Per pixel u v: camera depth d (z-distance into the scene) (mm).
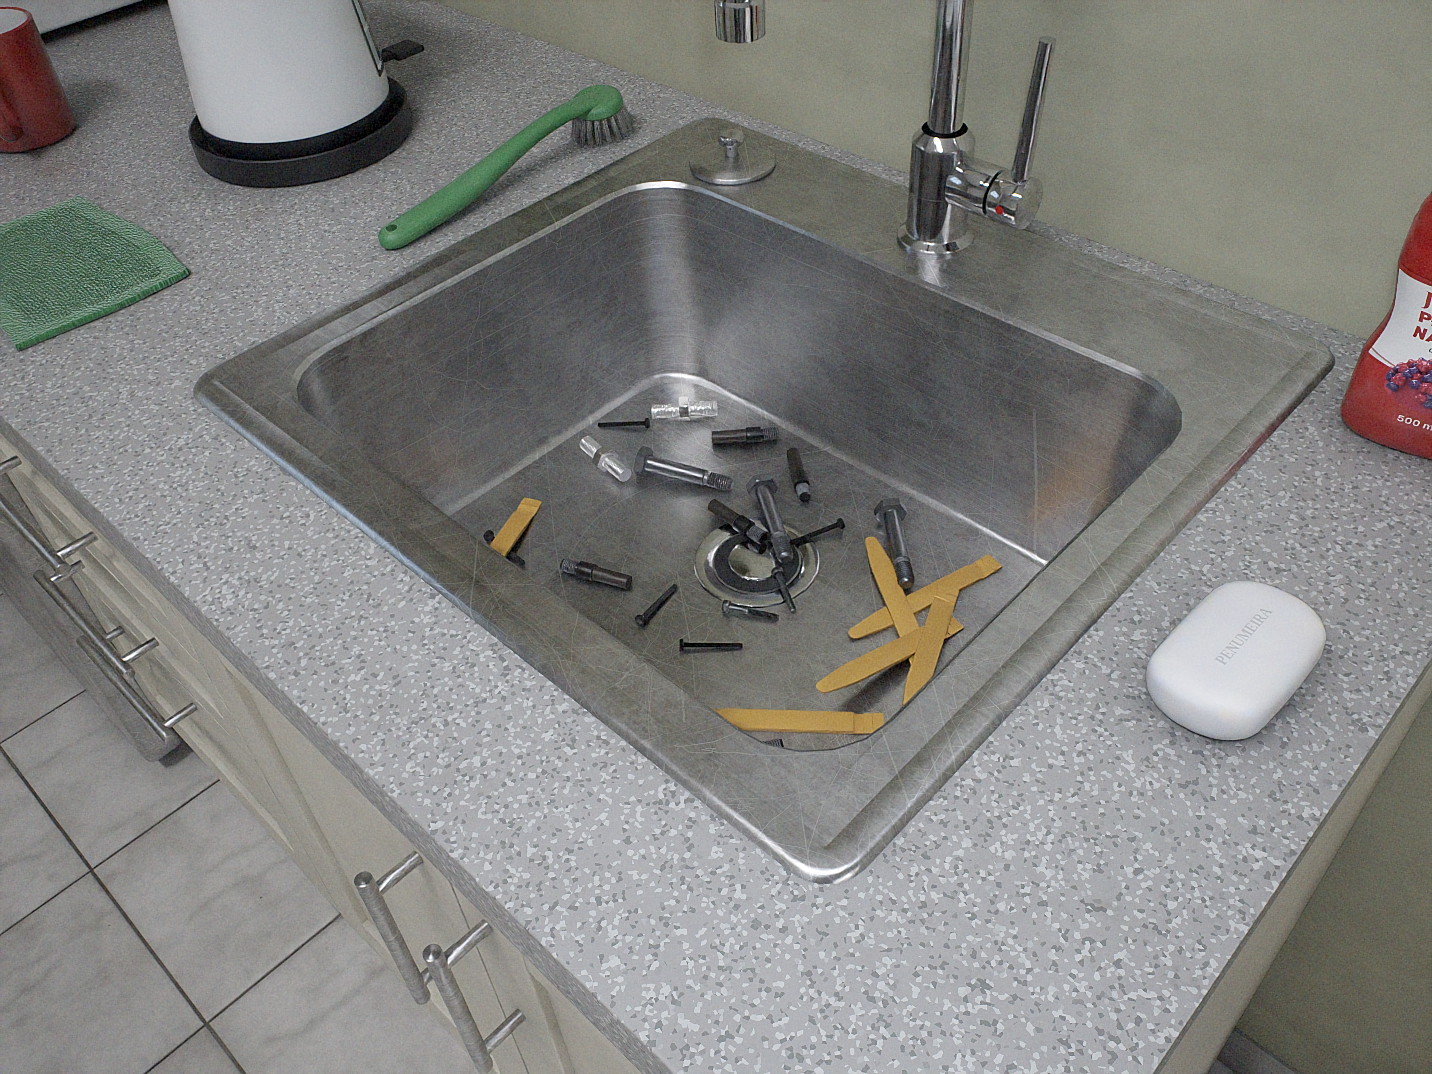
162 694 1456
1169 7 722
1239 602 544
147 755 1593
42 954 1461
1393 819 944
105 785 1638
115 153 1010
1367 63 662
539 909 484
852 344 872
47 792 1635
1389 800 936
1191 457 656
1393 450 655
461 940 733
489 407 904
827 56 927
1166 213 797
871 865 490
